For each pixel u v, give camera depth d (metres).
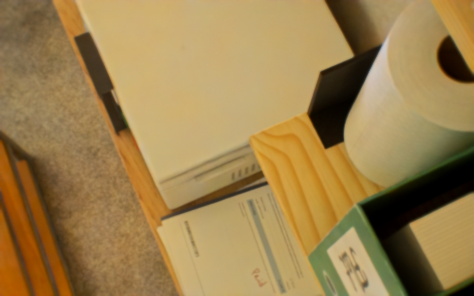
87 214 1.855
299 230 0.754
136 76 1.023
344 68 0.669
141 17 1.047
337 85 0.715
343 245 0.531
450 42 0.581
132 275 1.815
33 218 1.627
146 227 1.848
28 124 1.918
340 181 0.768
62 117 1.924
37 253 1.574
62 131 1.914
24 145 1.903
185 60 1.030
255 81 1.022
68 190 1.872
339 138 0.779
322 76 0.662
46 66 1.962
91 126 1.918
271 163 0.772
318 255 0.664
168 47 1.035
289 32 1.042
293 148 0.777
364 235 0.452
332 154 0.776
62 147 1.902
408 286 0.517
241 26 1.044
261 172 1.211
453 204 0.451
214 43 1.037
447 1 0.410
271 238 1.174
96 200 1.865
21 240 1.582
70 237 1.839
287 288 1.153
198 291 1.151
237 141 0.998
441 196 0.764
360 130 0.693
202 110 1.010
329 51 1.035
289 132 0.782
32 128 1.915
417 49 0.559
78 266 1.820
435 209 0.760
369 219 0.607
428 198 0.725
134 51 1.033
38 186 1.833
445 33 0.563
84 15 1.048
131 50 1.033
